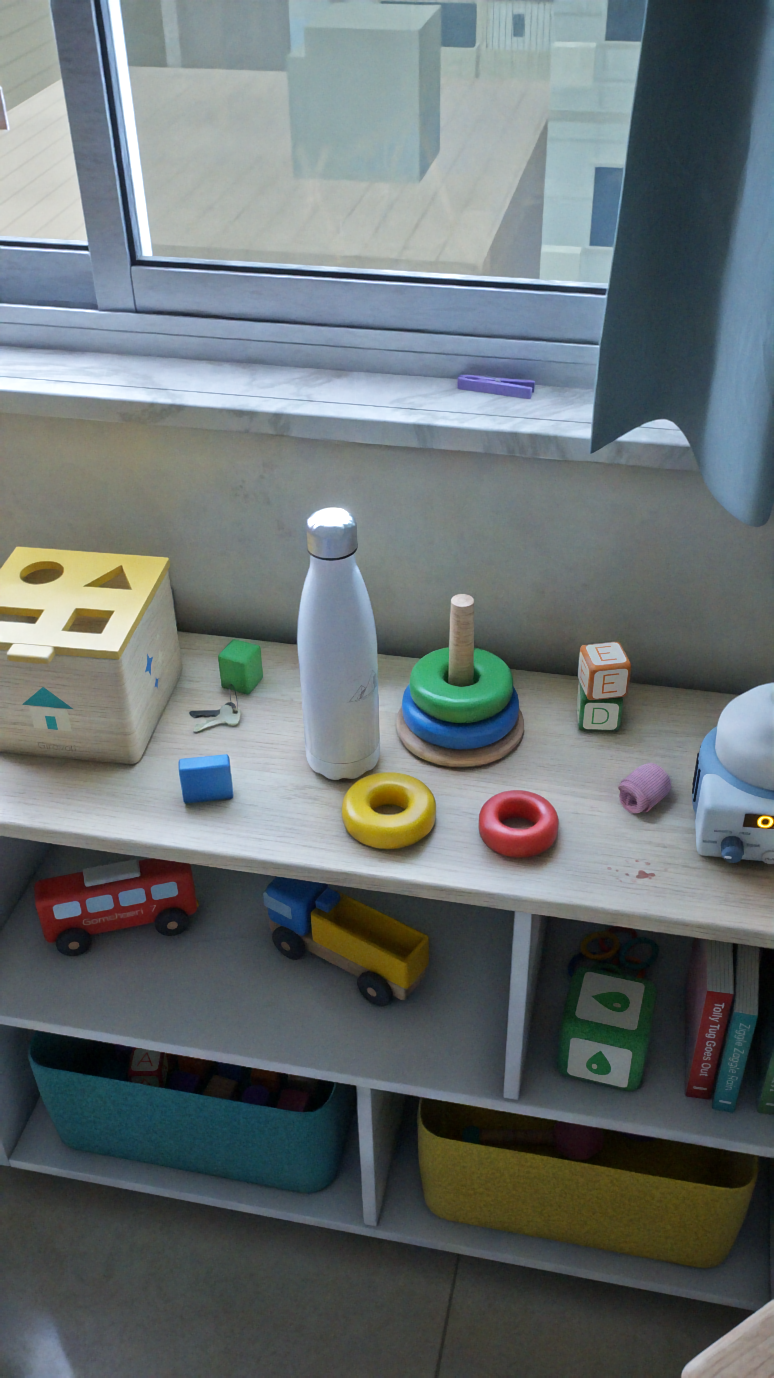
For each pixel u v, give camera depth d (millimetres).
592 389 1235
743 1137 1254
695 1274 1443
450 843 1151
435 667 1240
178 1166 1542
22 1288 1504
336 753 1190
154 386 1257
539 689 1322
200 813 1187
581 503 1233
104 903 1423
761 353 918
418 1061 1329
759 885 1105
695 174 1006
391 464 1251
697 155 997
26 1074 1593
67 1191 1599
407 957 1336
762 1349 816
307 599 1110
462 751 1225
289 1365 1431
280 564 1350
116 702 1193
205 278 1260
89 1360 1439
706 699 1304
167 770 1234
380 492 1272
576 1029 1258
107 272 1276
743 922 1073
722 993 1189
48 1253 1537
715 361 993
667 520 1225
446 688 1215
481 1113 1601
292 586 1364
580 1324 1460
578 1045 1267
